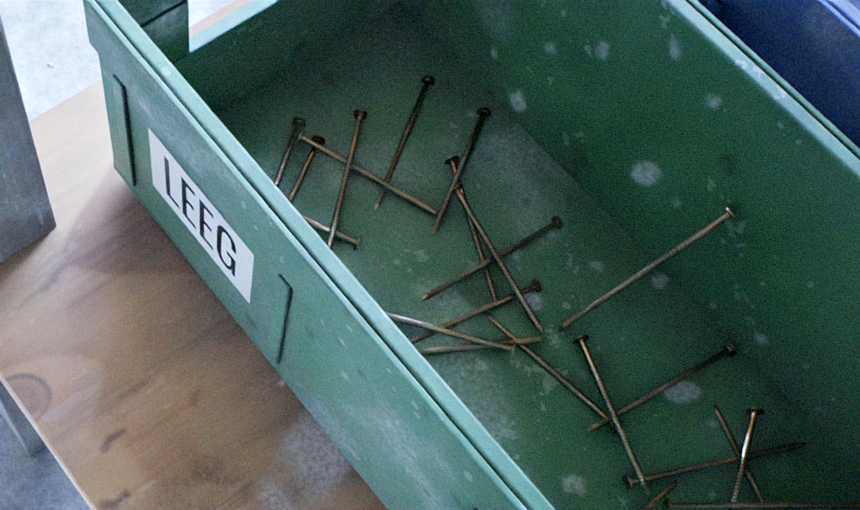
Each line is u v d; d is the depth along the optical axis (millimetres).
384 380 337
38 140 497
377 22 497
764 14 387
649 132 409
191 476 440
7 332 464
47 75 802
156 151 410
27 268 474
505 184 466
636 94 404
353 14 485
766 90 353
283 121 480
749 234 396
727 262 414
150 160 426
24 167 427
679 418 428
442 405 319
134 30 368
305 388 424
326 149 468
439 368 438
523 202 463
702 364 431
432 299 448
